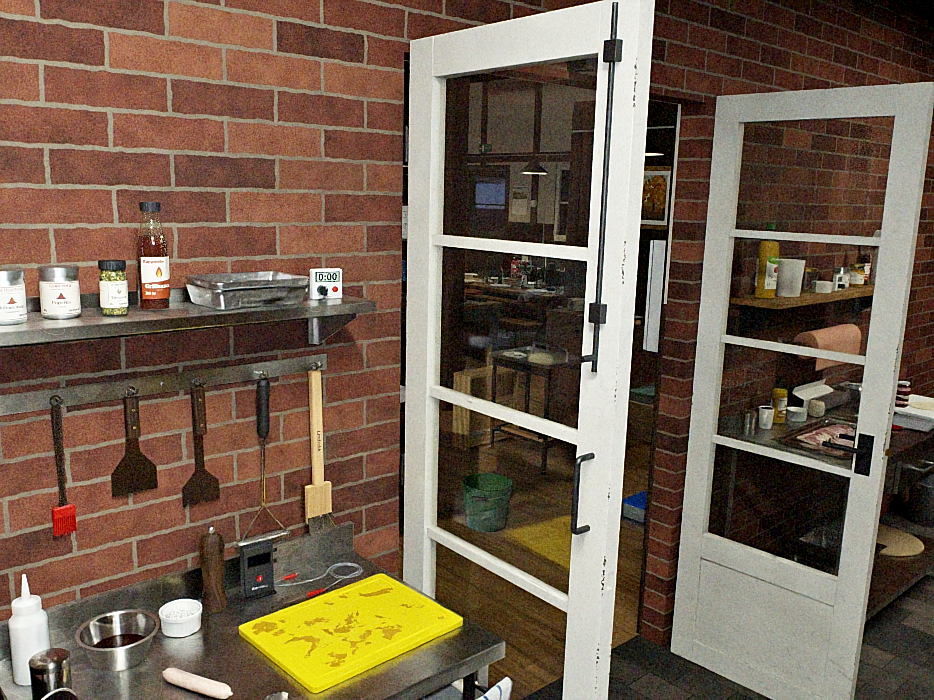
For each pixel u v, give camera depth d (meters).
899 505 5.098
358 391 2.164
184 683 1.554
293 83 1.894
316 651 1.680
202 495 1.894
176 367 1.819
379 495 2.270
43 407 1.640
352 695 1.561
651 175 6.804
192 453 1.878
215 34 1.753
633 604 3.779
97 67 1.608
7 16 1.490
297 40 1.882
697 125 3.035
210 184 1.802
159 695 1.543
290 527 2.091
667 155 6.682
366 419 2.197
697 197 3.069
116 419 1.748
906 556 3.884
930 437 3.404
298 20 1.876
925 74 4.285
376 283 2.145
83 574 1.755
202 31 1.734
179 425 1.846
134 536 1.818
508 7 2.290
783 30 3.274
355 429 2.178
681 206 3.125
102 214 1.660
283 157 1.908
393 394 2.244
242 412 1.946
